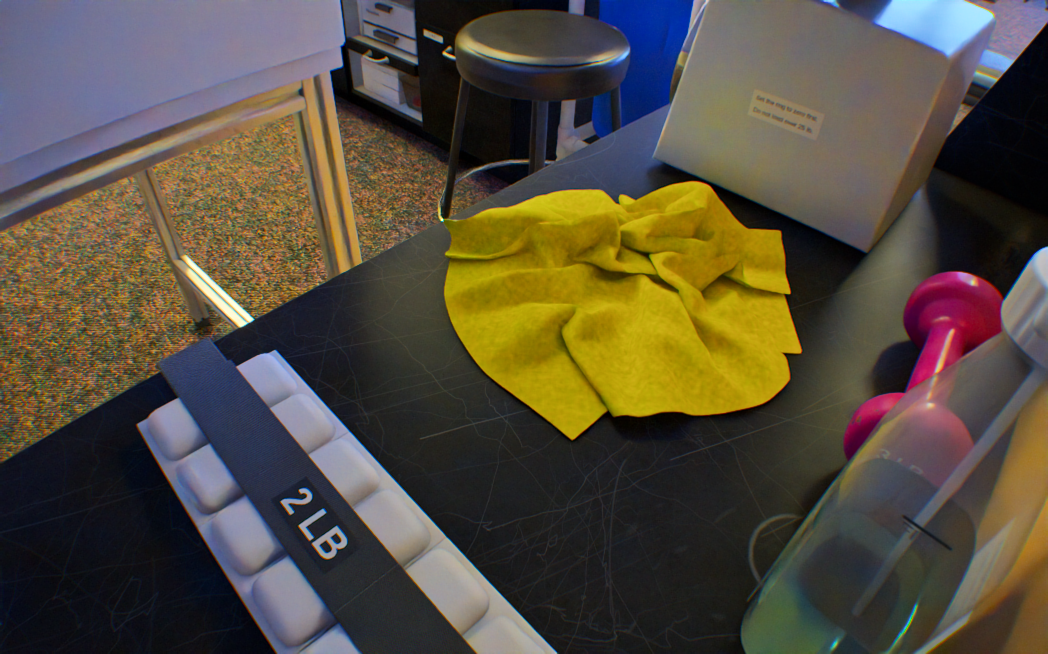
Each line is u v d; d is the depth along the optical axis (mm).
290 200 1987
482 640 253
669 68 1593
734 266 455
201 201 1972
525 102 1833
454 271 459
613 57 1229
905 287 468
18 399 1348
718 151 535
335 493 299
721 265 436
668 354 387
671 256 433
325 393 372
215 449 314
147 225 1867
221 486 300
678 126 551
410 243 487
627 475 337
